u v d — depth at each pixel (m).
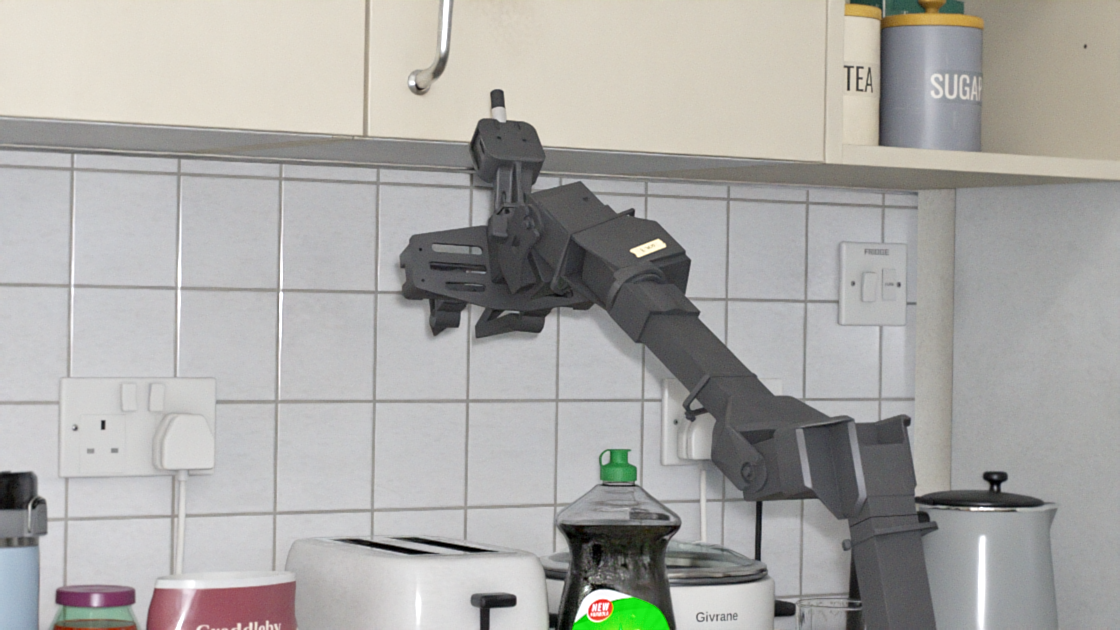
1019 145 2.704
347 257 2.487
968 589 2.515
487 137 2.008
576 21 2.247
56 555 2.334
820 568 2.789
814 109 2.384
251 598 2.171
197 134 2.137
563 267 1.888
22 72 1.984
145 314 2.378
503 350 2.579
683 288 1.882
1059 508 2.699
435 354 2.538
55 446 2.333
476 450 2.563
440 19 2.129
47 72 1.994
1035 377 2.731
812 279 2.781
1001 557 2.515
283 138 2.169
